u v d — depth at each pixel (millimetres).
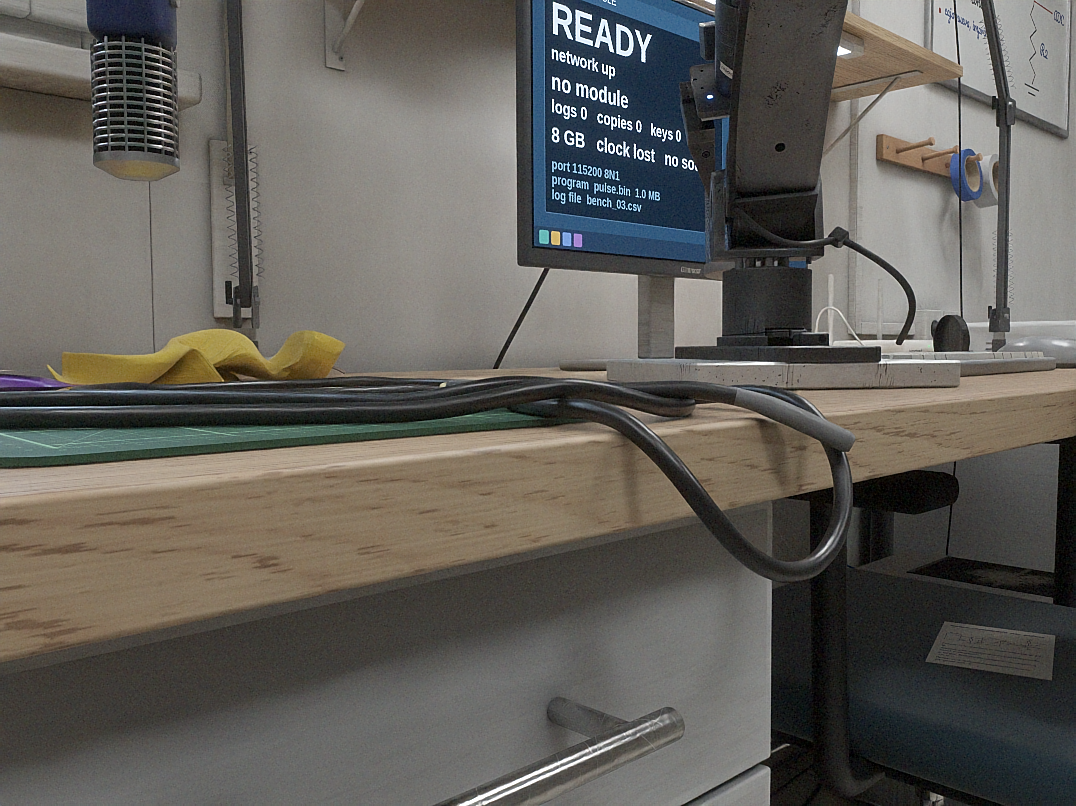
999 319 1643
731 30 793
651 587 382
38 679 225
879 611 1064
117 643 237
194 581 217
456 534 270
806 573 329
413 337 1152
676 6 1101
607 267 1037
